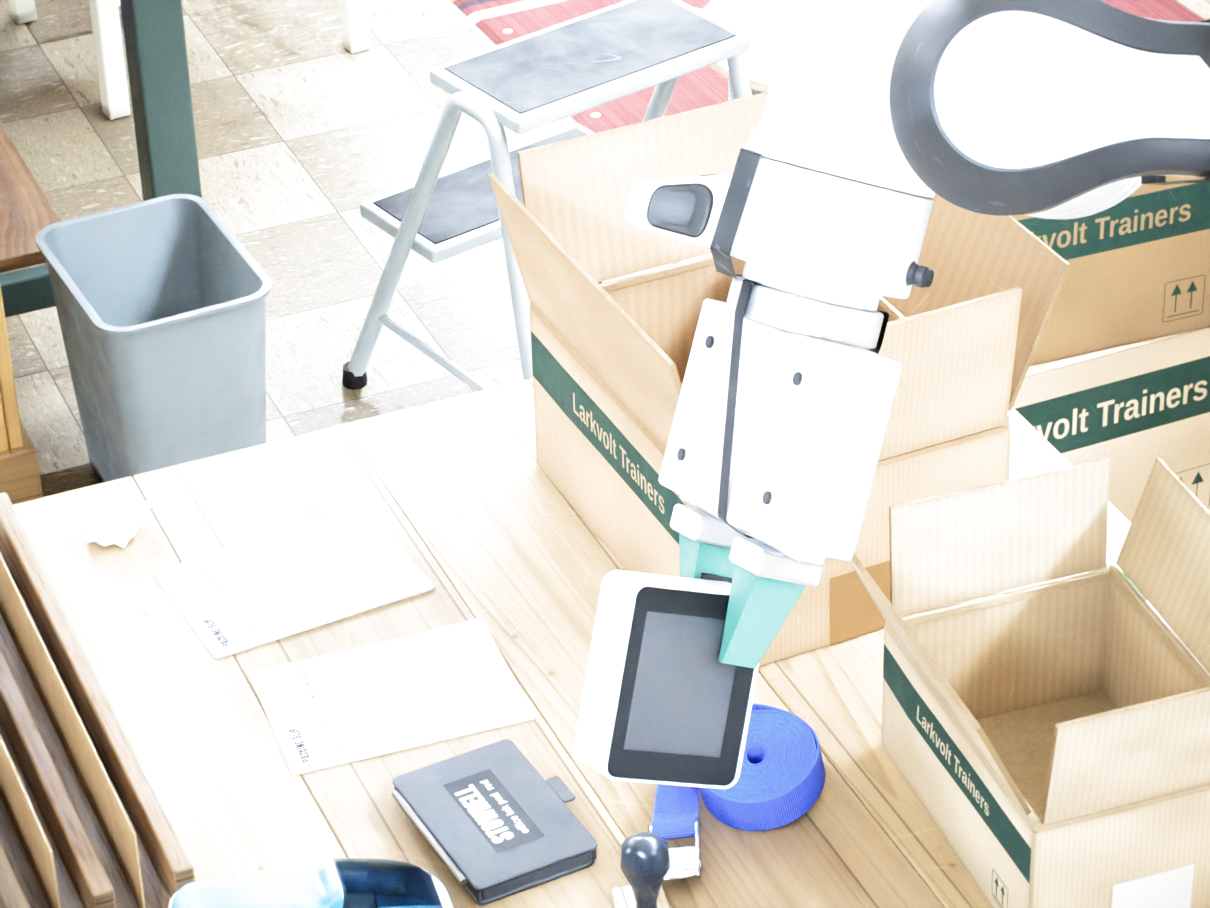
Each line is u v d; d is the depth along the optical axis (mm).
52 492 3850
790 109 1467
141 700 1990
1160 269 3516
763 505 1464
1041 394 3527
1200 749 1729
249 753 1943
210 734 1960
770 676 1992
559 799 1874
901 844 1856
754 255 1468
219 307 3598
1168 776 1735
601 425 2064
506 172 3593
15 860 1857
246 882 1726
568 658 2014
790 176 1459
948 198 1376
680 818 1854
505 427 2239
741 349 1511
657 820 1856
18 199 4030
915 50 1368
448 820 1861
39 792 1878
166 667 2018
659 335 2188
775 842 1860
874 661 2002
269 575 2094
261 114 4659
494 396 2273
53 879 1780
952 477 1993
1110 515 2127
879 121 1454
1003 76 1341
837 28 1450
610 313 1940
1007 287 2004
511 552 2112
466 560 2106
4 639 2037
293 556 2111
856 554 1990
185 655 2028
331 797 1906
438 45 4832
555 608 2058
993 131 1344
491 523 2141
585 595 2069
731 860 1848
